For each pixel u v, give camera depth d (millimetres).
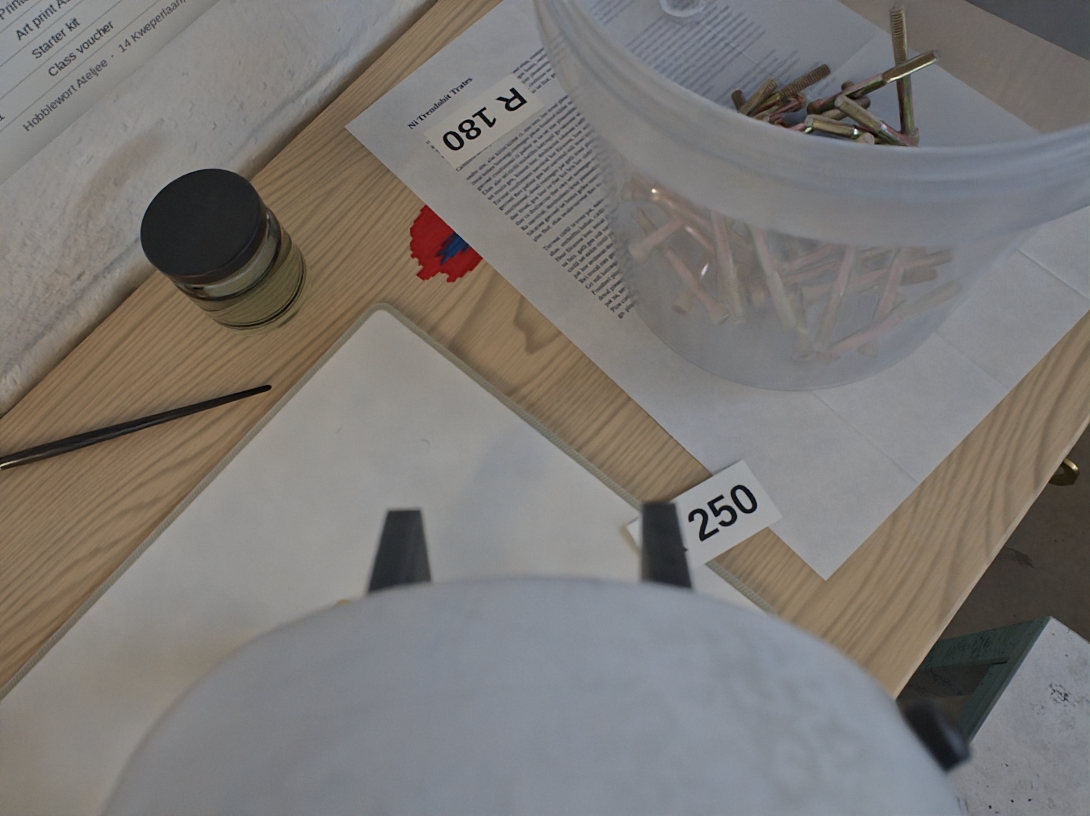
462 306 419
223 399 408
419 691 59
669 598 70
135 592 382
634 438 385
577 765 54
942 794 64
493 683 59
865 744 62
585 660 61
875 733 64
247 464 398
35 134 362
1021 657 414
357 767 55
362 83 475
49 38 342
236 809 55
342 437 397
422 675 61
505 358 406
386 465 390
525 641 63
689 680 61
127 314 439
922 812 59
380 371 407
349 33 474
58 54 349
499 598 68
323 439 398
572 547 367
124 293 461
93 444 411
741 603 351
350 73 494
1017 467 362
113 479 407
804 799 55
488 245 429
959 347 383
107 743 360
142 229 377
